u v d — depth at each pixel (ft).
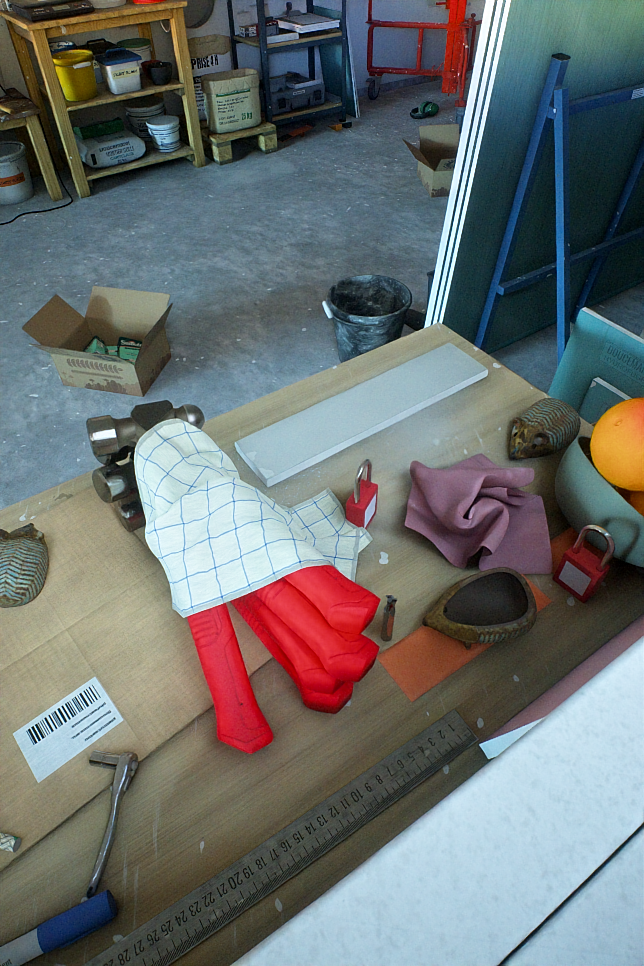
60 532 2.049
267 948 0.569
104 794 1.490
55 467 5.992
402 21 13.123
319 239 9.235
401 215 9.761
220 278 8.484
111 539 2.023
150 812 1.460
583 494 1.802
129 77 9.955
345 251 8.946
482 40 4.227
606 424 1.684
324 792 1.484
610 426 1.669
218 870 1.372
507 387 2.545
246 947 1.271
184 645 1.751
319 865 1.375
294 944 0.570
